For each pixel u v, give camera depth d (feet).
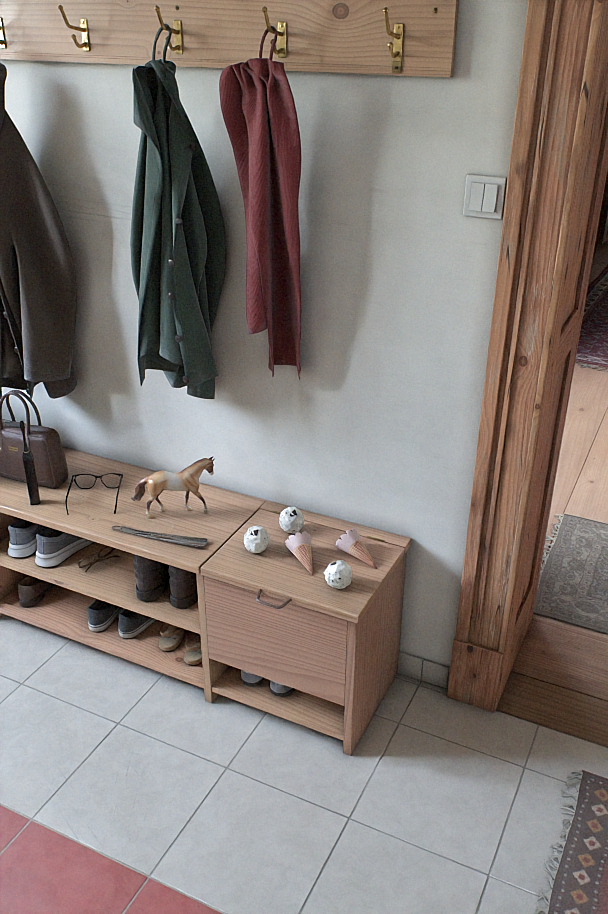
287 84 5.576
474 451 6.559
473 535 6.775
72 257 7.262
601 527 10.029
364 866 6.142
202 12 5.953
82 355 7.966
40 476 7.784
